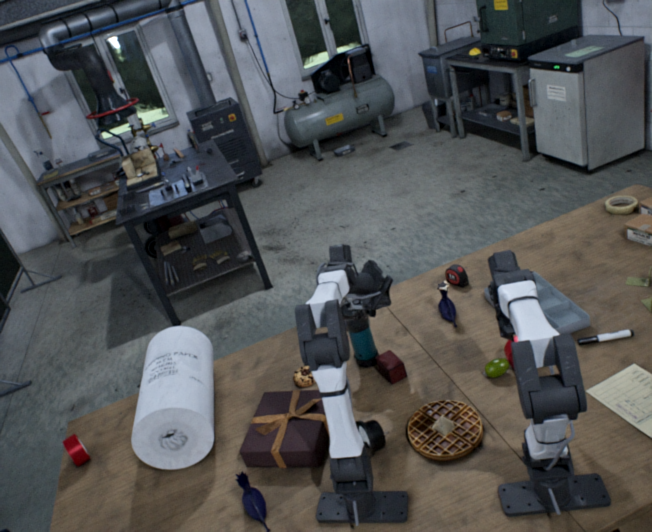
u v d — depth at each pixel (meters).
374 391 1.514
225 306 3.938
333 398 1.122
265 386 1.663
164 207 3.543
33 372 3.885
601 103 3.901
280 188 5.785
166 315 4.067
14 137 5.839
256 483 1.351
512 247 1.948
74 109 5.902
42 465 2.986
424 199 4.563
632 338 1.419
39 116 5.778
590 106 3.884
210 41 6.031
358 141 6.446
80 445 1.552
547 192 4.074
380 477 1.265
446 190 4.595
